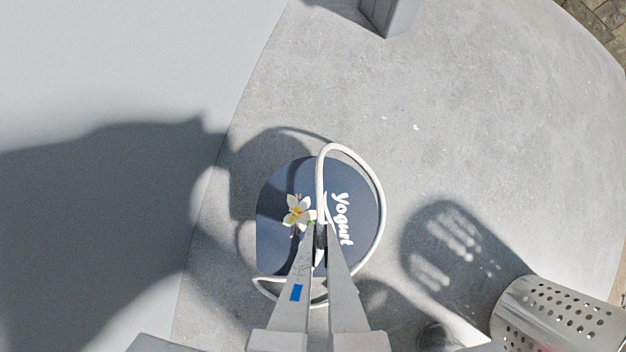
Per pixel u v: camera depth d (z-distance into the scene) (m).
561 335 0.104
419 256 0.238
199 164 0.237
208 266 0.265
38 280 0.075
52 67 0.063
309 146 0.259
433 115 0.245
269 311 0.253
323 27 0.267
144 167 0.157
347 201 0.192
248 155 0.267
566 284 0.198
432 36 0.249
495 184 0.230
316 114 0.261
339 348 0.064
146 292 0.195
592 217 0.197
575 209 0.205
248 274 0.259
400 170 0.246
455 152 0.239
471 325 0.221
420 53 0.250
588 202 0.200
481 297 0.222
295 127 0.263
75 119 0.087
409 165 0.245
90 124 0.098
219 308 0.261
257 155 0.266
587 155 0.204
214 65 0.195
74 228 0.102
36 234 0.074
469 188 0.235
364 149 0.252
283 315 0.084
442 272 0.233
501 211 0.227
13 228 0.059
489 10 0.239
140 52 0.113
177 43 0.140
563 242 0.206
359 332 0.070
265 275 0.200
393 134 0.249
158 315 0.226
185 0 0.124
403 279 0.238
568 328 0.101
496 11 0.237
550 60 0.221
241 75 0.251
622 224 0.177
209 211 0.269
